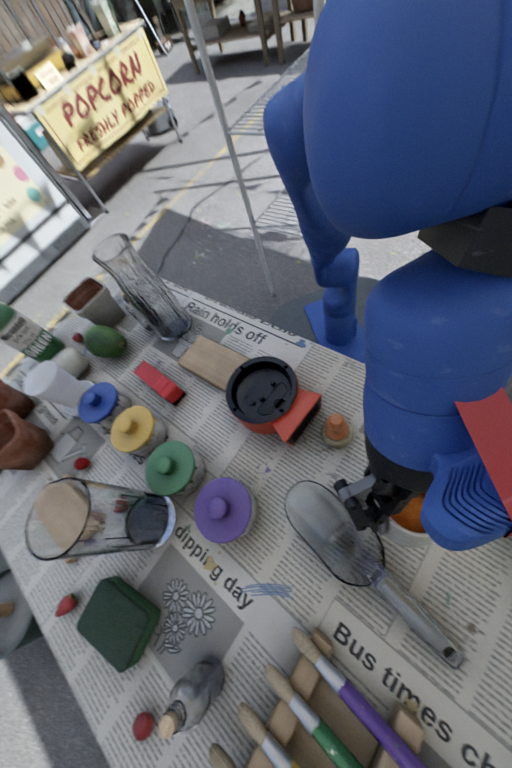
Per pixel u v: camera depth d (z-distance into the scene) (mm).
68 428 576
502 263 99
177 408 525
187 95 3236
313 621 337
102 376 615
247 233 1837
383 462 196
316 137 83
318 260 582
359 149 75
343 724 290
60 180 2264
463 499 142
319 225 446
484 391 130
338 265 676
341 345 943
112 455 518
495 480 132
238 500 369
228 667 340
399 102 66
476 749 264
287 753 277
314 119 82
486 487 141
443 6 59
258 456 443
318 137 83
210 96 3034
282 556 375
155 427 469
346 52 68
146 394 559
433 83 64
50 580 447
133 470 493
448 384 127
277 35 2715
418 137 70
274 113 294
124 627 361
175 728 255
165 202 2304
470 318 109
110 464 511
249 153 2279
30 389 517
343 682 283
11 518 519
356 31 66
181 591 390
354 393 445
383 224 92
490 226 95
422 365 126
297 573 362
